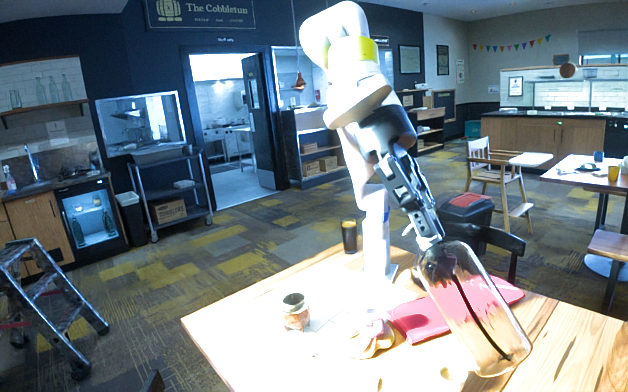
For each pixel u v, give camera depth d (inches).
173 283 109.32
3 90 113.06
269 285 47.76
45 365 72.54
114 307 97.27
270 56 190.03
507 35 301.86
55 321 90.96
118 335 83.97
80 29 127.94
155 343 80.32
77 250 123.24
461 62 328.23
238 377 31.64
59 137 130.16
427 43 286.27
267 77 190.62
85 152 137.67
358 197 42.82
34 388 64.75
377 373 30.66
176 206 152.24
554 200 147.48
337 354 33.55
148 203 159.82
